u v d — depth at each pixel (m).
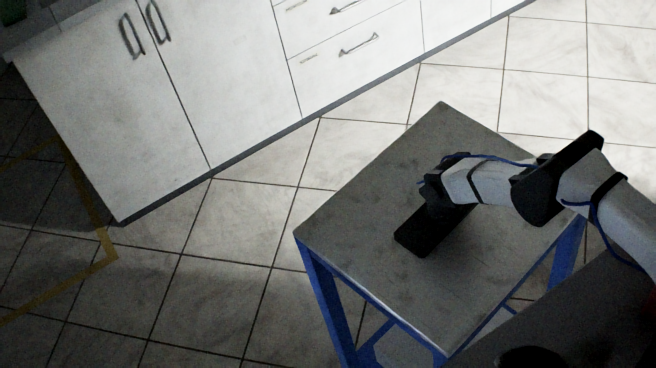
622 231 0.730
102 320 2.139
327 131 2.483
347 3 2.150
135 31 1.764
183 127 2.127
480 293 1.101
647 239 0.700
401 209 1.222
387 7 2.254
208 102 2.115
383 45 2.367
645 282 1.014
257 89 2.191
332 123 2.502
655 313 0.949
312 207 2.291
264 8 1.990
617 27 2.607
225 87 2.113
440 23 2.447
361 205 1.239
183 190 2.397
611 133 2.295
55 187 2.520
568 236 1.275
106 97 1.892
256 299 2.111
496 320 1.612
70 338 2.114
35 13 1.671
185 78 2.005
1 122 2.803
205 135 2.200
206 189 2.404
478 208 1.199
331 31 2.195
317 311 2.058
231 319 2.081
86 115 1.893
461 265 1.137
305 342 2.001
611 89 2.415
